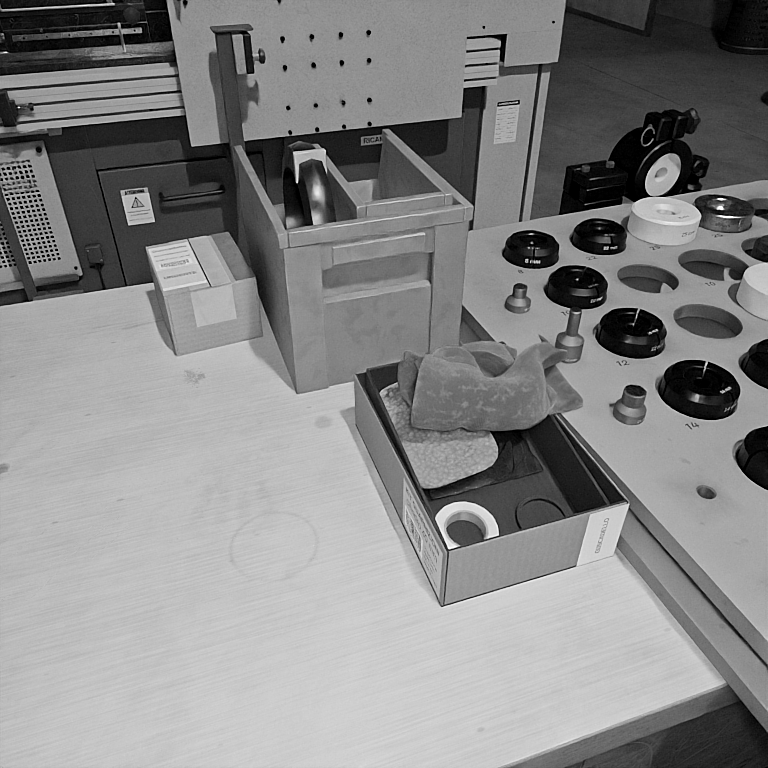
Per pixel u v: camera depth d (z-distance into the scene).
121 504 0.644
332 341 0.749
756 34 5.736
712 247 0.908
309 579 0.576
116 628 0.540
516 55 2.370
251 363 0.821
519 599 0.560
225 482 0.666
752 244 0.936
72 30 1.966
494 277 0.846
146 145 2.175
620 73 5.351
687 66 5.517
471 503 0.604
